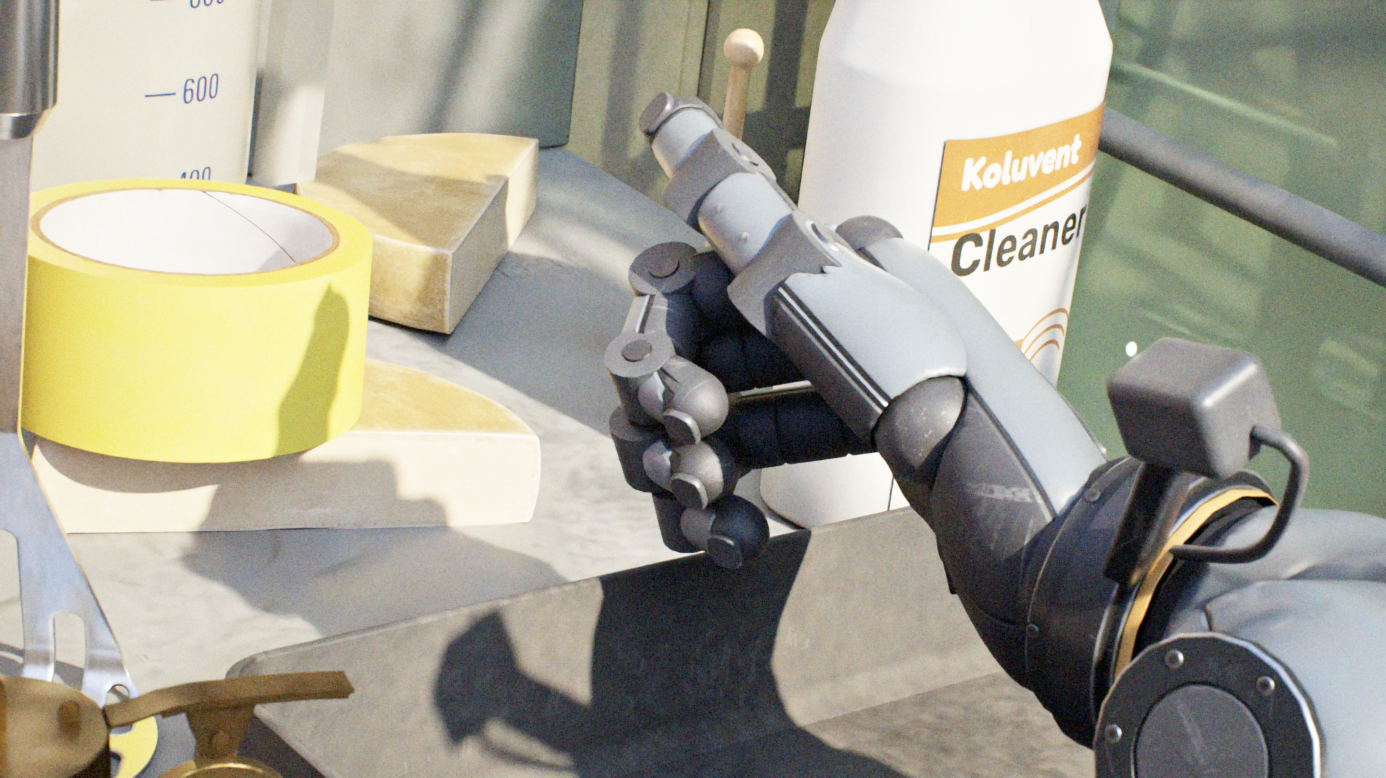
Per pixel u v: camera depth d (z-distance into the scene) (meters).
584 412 0.939
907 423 0.642
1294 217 1.008
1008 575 0.629
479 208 1.008
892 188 0.828
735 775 0.735
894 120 0.821
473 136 1.087
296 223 0.857
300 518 0.839
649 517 0.874
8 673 0.748
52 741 0.523
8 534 0.817
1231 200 1.029
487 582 0.824
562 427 0.926
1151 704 0.522
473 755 0.708
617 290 1.039
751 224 0.672
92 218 0.853
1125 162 1.072
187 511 0.828
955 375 0.647
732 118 0.953
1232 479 0.622
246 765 0.544
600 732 0.731
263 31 1.080
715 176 0.682
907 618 0.786
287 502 0.836
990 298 0.852
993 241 0.844
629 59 1.270
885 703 0.778
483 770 0.711
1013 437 0.632
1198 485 0.613
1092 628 0.606
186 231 0.868
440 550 0.839
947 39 0.813
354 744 0.687
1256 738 0.508
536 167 1.094
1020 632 0.627
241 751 0.656
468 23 1.128
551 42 1.152
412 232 0.981
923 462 0.644
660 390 0.675
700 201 0.684
